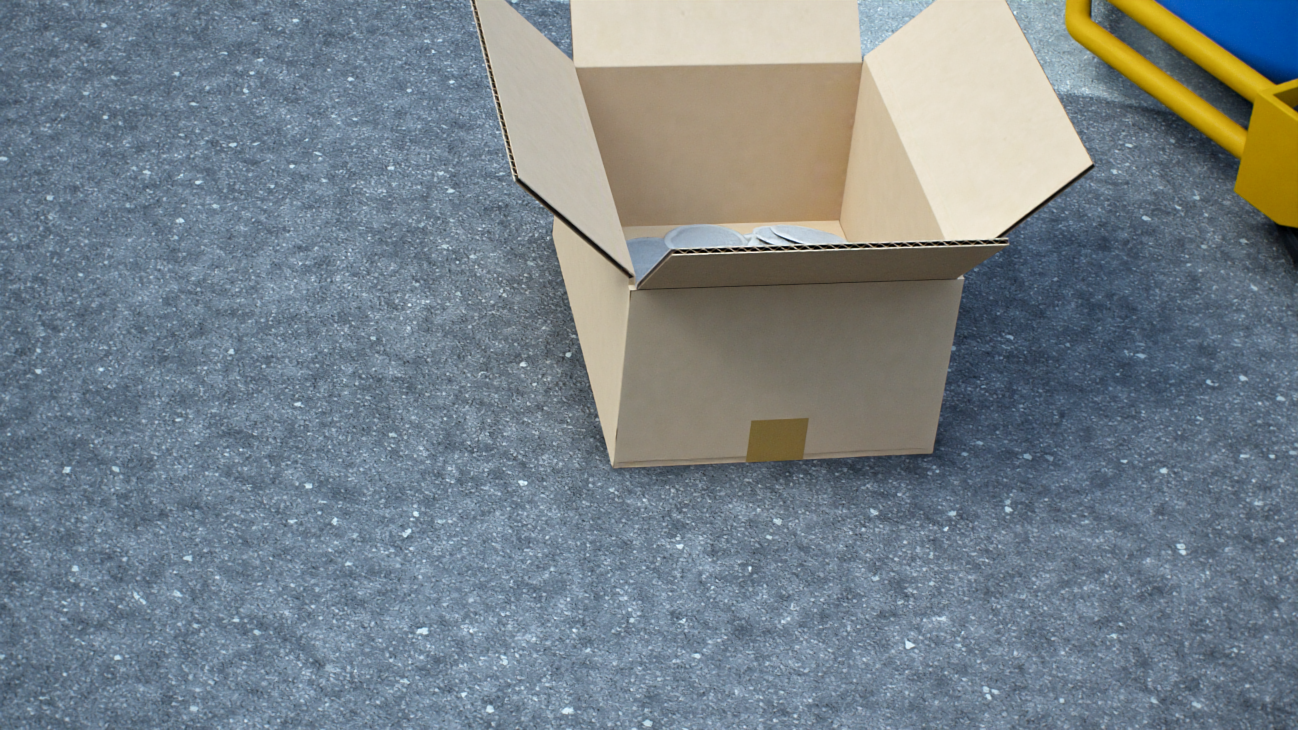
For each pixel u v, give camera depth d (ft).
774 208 8.003
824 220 8.058
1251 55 8.332
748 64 7.701
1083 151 6.909
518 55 7.228
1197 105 8.344
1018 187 6.995
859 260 6.639
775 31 7.725
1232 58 8.187
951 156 7.242
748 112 7.795
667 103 7.732
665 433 7.113
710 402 7.078
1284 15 8.189
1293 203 7.978
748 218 8.009
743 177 7.922
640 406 7.047
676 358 6.977
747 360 7.019
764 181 7.942
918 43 7.616
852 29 7.766
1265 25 8.245
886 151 7.565
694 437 7.137
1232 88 8.175
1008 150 7.104
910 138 7.399
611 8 7.651
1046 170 6.961
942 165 7.246
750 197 7.967
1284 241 8.114
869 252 6.544
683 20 7.683
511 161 6.673
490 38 7.127
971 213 7.059
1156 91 8.449
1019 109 7.168
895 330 7.042
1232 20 8.317
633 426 7.082
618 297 6.976
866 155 7.762
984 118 7.242
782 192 7.975
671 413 7.078
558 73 7.414
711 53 7.685
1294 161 7.927
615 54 7.636
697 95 7.733
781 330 6.981
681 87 7.709
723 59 7.689
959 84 7.393
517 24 7.401
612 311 7.064
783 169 7.929
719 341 6.968
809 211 8.030
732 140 7.841
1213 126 8.287
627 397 7.023
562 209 6.707
